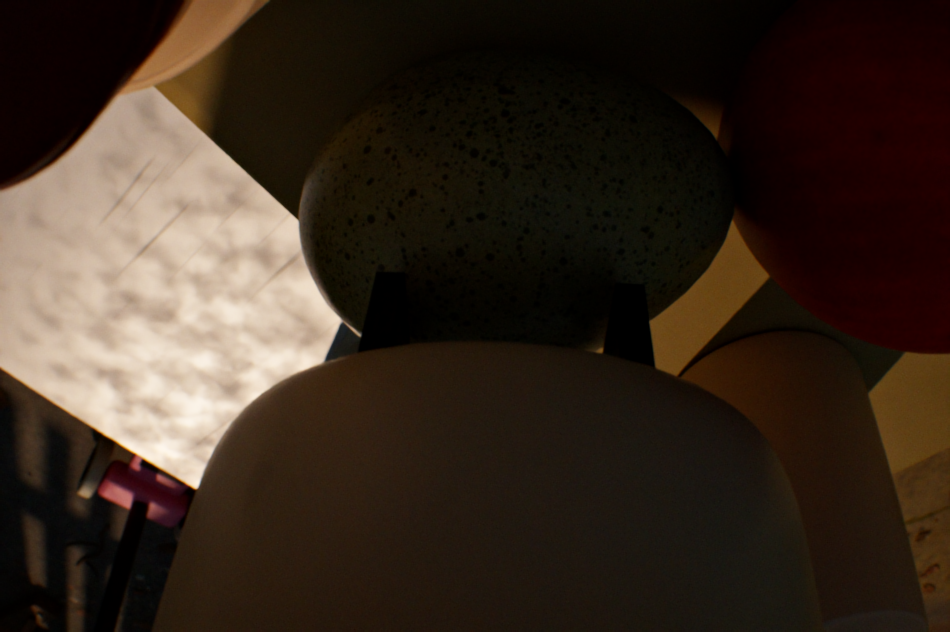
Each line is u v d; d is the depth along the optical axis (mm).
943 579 1751
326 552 65
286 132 164
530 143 112
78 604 1858
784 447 176
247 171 174
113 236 427
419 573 62
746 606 64
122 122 378
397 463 71
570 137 113
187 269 443
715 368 201
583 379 79
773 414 183
